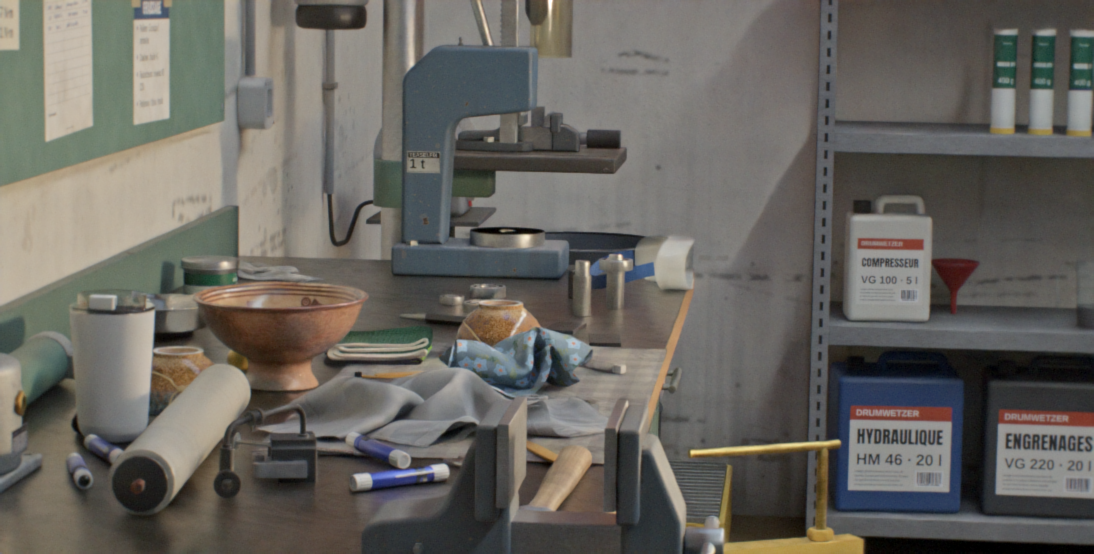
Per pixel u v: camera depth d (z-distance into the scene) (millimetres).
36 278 3241
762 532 6416
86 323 2652
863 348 6530
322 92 5124
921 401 6141
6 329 3043
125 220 3660
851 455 6158
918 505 6172
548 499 2345
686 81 6488
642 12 6477
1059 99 6411
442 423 2695
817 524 4708
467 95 4056
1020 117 6425
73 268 3405
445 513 2017
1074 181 6432
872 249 6130
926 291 6142
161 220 3865
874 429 6150
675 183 6522
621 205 6541
